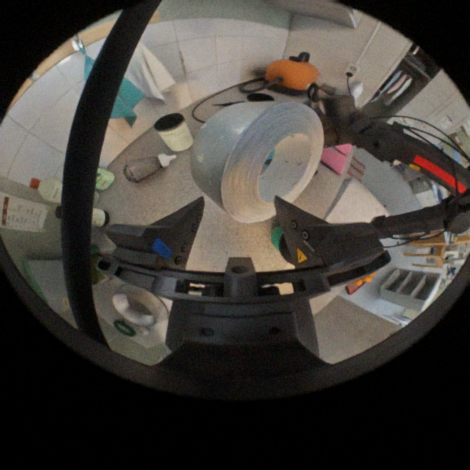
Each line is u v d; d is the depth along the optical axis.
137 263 0.051
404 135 0.100
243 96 0.439
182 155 0.343
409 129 0.090
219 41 0.192
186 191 0.314
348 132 0.166
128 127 0.300
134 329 0.187
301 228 0.079
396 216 0.211
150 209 0.298
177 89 0.316
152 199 0.305
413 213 0.156
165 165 0.314
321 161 0.353
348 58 0.230
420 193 1.175
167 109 0.364
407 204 1.286
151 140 0.360
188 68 0.258
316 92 0.106
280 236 0.202
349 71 0.300
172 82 0.216
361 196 0.420
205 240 0.283
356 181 0.439
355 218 0.394
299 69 0.307
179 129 0.264
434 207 0.097
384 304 0.747
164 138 0.279
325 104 0.162
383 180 1.380
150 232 0.054
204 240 0.283
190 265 0.263
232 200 0.091
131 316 0.191
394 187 1.361
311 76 0.339
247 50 0.291
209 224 0.294
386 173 1.425
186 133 0.294
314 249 0.065
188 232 0.093
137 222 0.286
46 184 0.138
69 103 0.088
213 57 0.261
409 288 0.523
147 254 0.055
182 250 0.083
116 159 0.338
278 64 0.317
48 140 0.095
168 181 0.320
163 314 0.224
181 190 0.314
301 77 0.339
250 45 0.264
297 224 0.084
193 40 0.148
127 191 0.308
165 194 0.310
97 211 0.244
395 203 1.280
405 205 1.279
